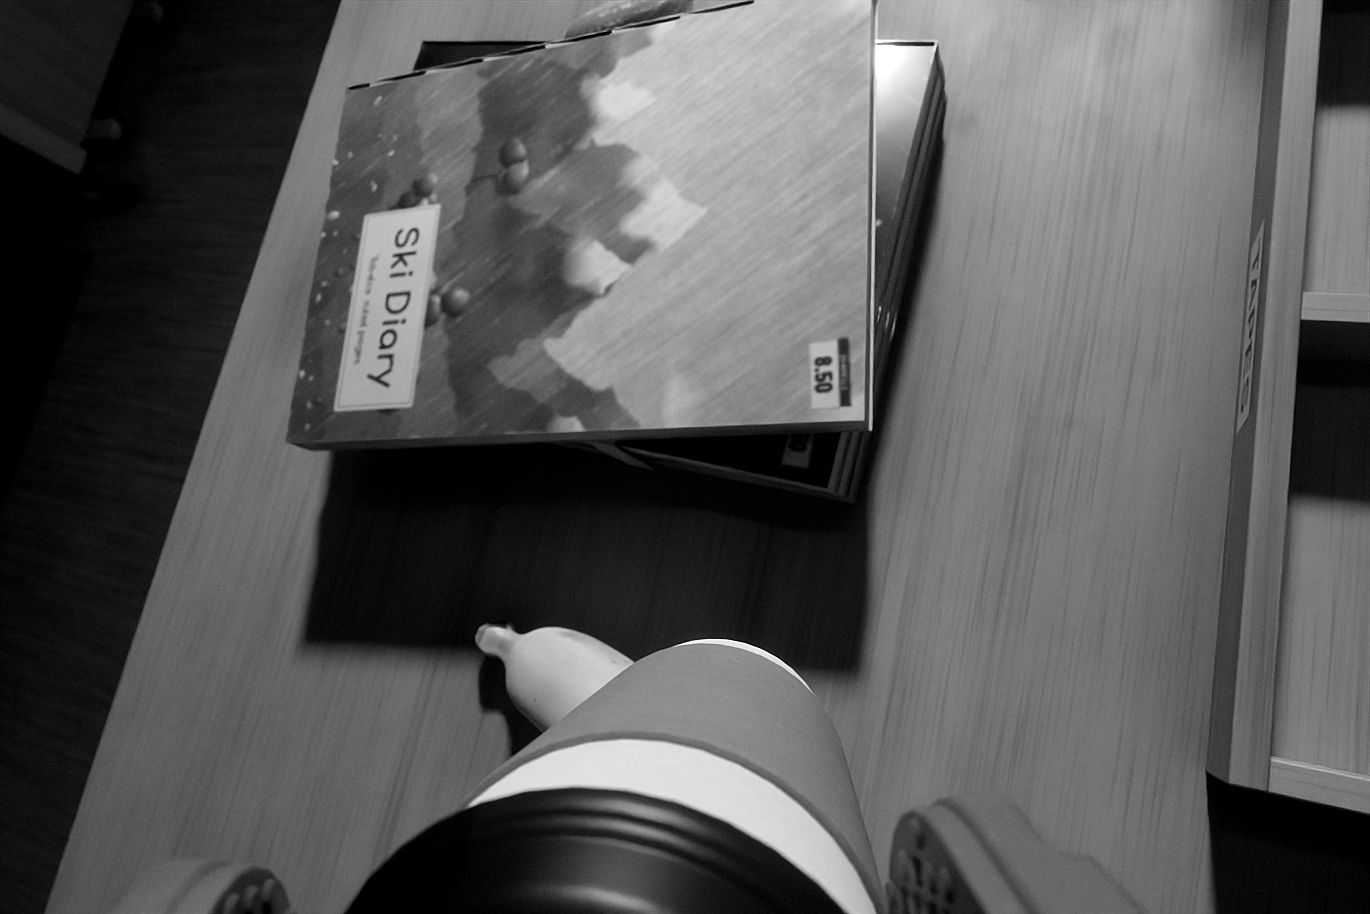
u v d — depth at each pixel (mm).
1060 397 291
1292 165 245
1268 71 280
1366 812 207
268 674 377
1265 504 228
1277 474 229
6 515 1610
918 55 298
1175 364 281
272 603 385
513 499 355
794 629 303
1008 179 314
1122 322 289
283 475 400
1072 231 302
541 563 344
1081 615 273
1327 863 239
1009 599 282
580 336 304
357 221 354
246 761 370
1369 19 277
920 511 298
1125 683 265
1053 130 313
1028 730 271
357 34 453
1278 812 245
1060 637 274
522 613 341
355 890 339
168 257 1622
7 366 1437
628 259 305
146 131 1734
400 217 346
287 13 1667
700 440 293
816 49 298
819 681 296
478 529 357
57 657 1480
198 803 374
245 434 415
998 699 276
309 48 1622
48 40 1557
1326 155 272
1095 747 264
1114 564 274
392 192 351
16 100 1526
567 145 326
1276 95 259
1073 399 289
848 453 291
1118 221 297
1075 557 278
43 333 1697
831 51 296
